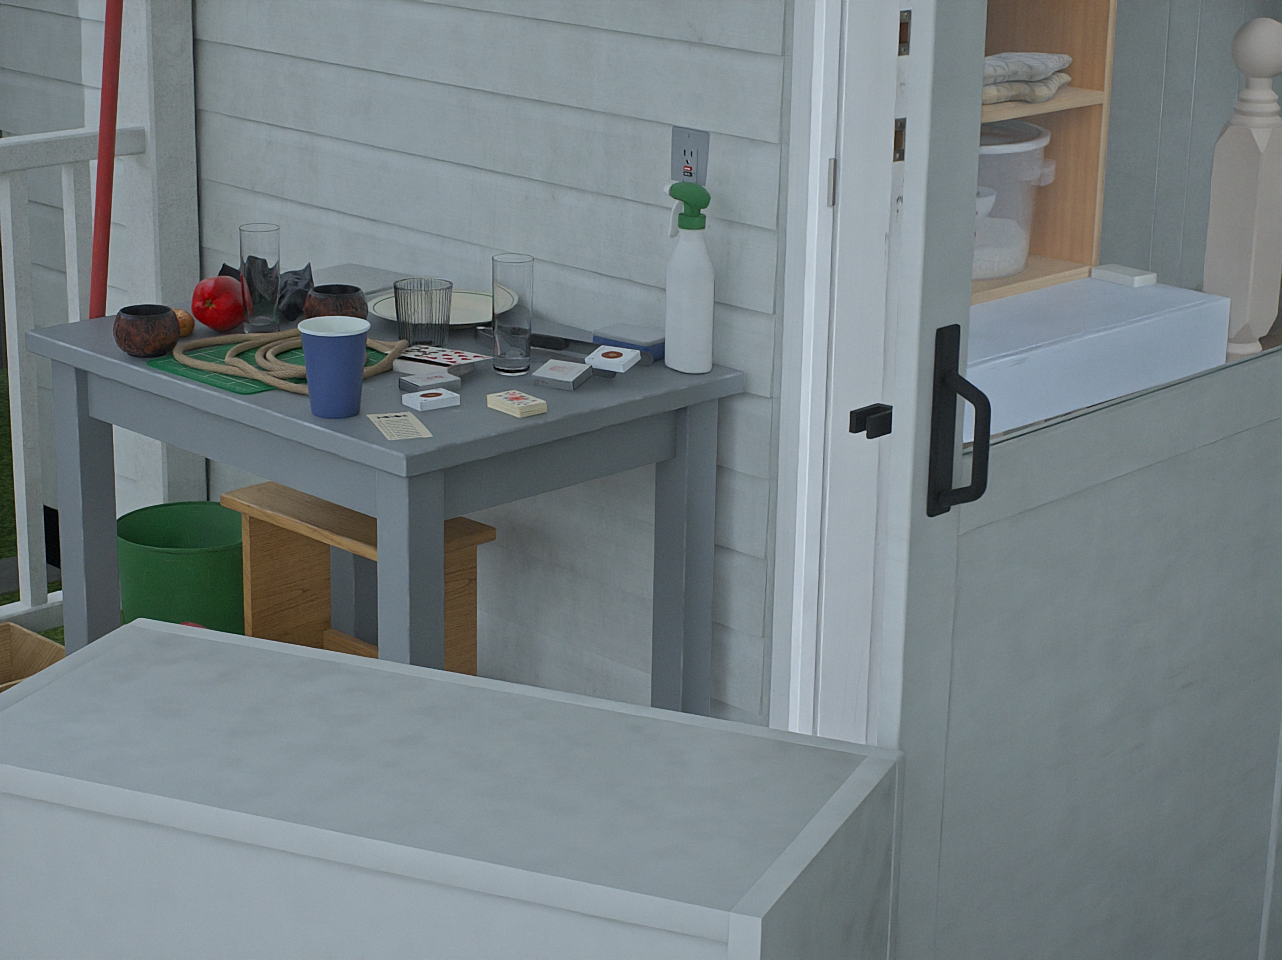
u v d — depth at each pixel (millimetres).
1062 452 2468
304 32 4146
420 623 3292
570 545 3940
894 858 2259
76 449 3737
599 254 3773
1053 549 2508
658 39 3615
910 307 2261
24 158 4178
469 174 3942
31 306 4258
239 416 3401
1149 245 5564
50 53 4658
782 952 2004
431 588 3292
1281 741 2936
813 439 3492
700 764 2216
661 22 3598
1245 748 2883
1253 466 2762
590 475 3481
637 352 3518
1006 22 4494
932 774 2422
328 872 2111
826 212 3410
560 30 3746
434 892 2076
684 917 1972
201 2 4321
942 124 2222
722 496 3697
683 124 3605
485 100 3885
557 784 2171
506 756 2225
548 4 3747
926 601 2355
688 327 3545
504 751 2235
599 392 3467
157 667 2405
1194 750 2798
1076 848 2659
